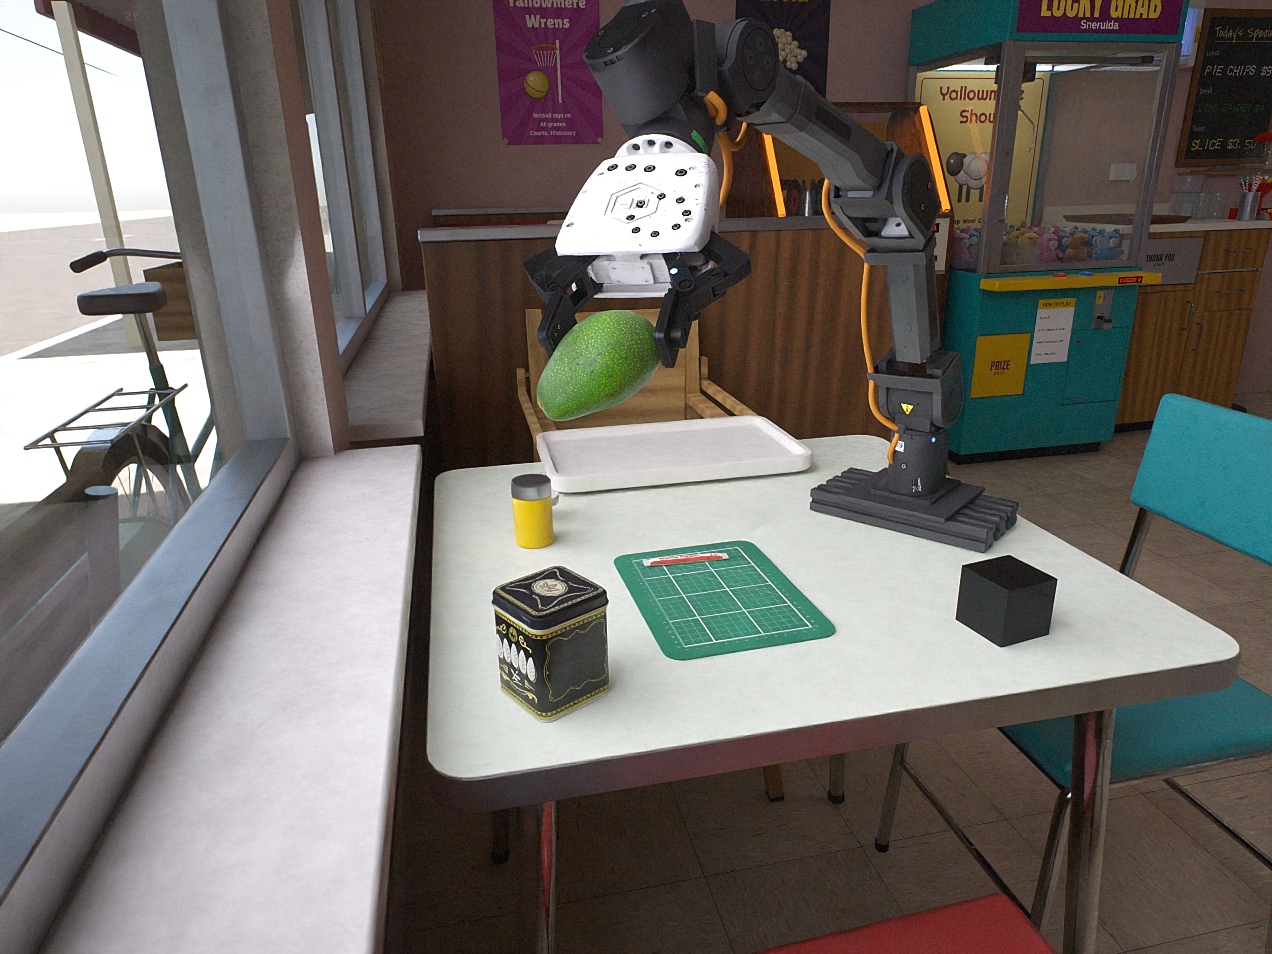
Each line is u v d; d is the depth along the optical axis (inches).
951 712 27.74
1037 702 28.42
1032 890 56.28
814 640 31.55
